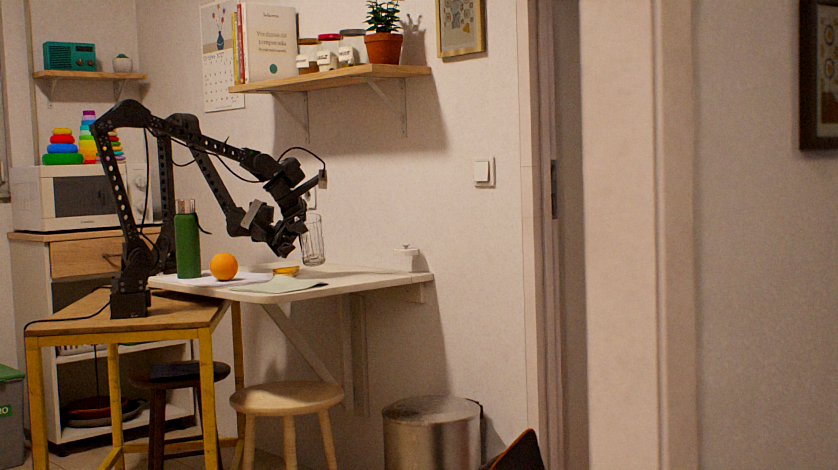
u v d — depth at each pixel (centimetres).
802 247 148.5
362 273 294.7
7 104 389.1
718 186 132.2
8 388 356.8
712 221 131.5
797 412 149.3
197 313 260.3
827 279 154.2
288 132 341.1
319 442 341.8
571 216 277.5
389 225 303.1
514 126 260.0
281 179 277.8
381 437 314.7
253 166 273.8
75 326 245.5
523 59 255.7
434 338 291.3
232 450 372.4
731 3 132.8
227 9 364.2
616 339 127.8
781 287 144.6
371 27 279.3
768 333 142.6
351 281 275.7
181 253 295.9
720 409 134.6
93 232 372.1
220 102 373.4
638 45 121.6
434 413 258.1
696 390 130.4
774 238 142.7
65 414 400.2
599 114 127.0
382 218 305.4
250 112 358.9
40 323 252.5
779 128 142.6
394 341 305.8
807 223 149.2
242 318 374.9
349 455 328.9
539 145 258.3
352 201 316.4
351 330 318.7
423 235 291.3
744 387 138.6
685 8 123.1
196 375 294.2
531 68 255.1
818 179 151.1
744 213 136.9
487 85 266.4
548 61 259.4
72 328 243.3
